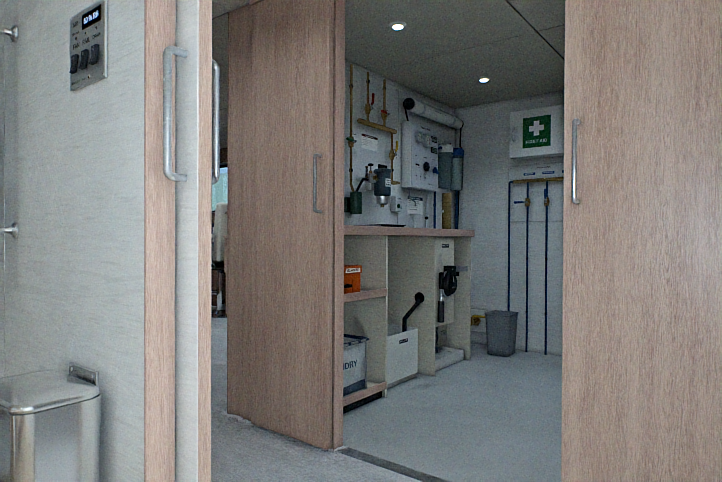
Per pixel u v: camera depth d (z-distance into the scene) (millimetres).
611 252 1334
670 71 1250
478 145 4002
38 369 1140
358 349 2528
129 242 890
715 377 1196
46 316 1112
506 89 3576
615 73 1326
